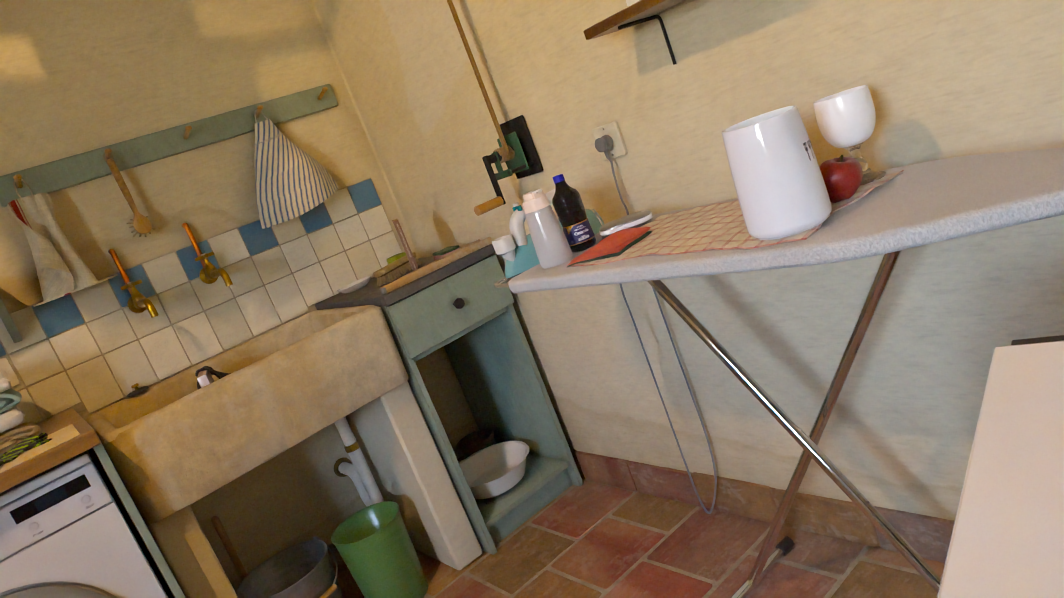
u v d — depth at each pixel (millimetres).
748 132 995
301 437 1918
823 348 1564
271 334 2374
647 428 2143
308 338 1949
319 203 2401
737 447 1892
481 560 2254
